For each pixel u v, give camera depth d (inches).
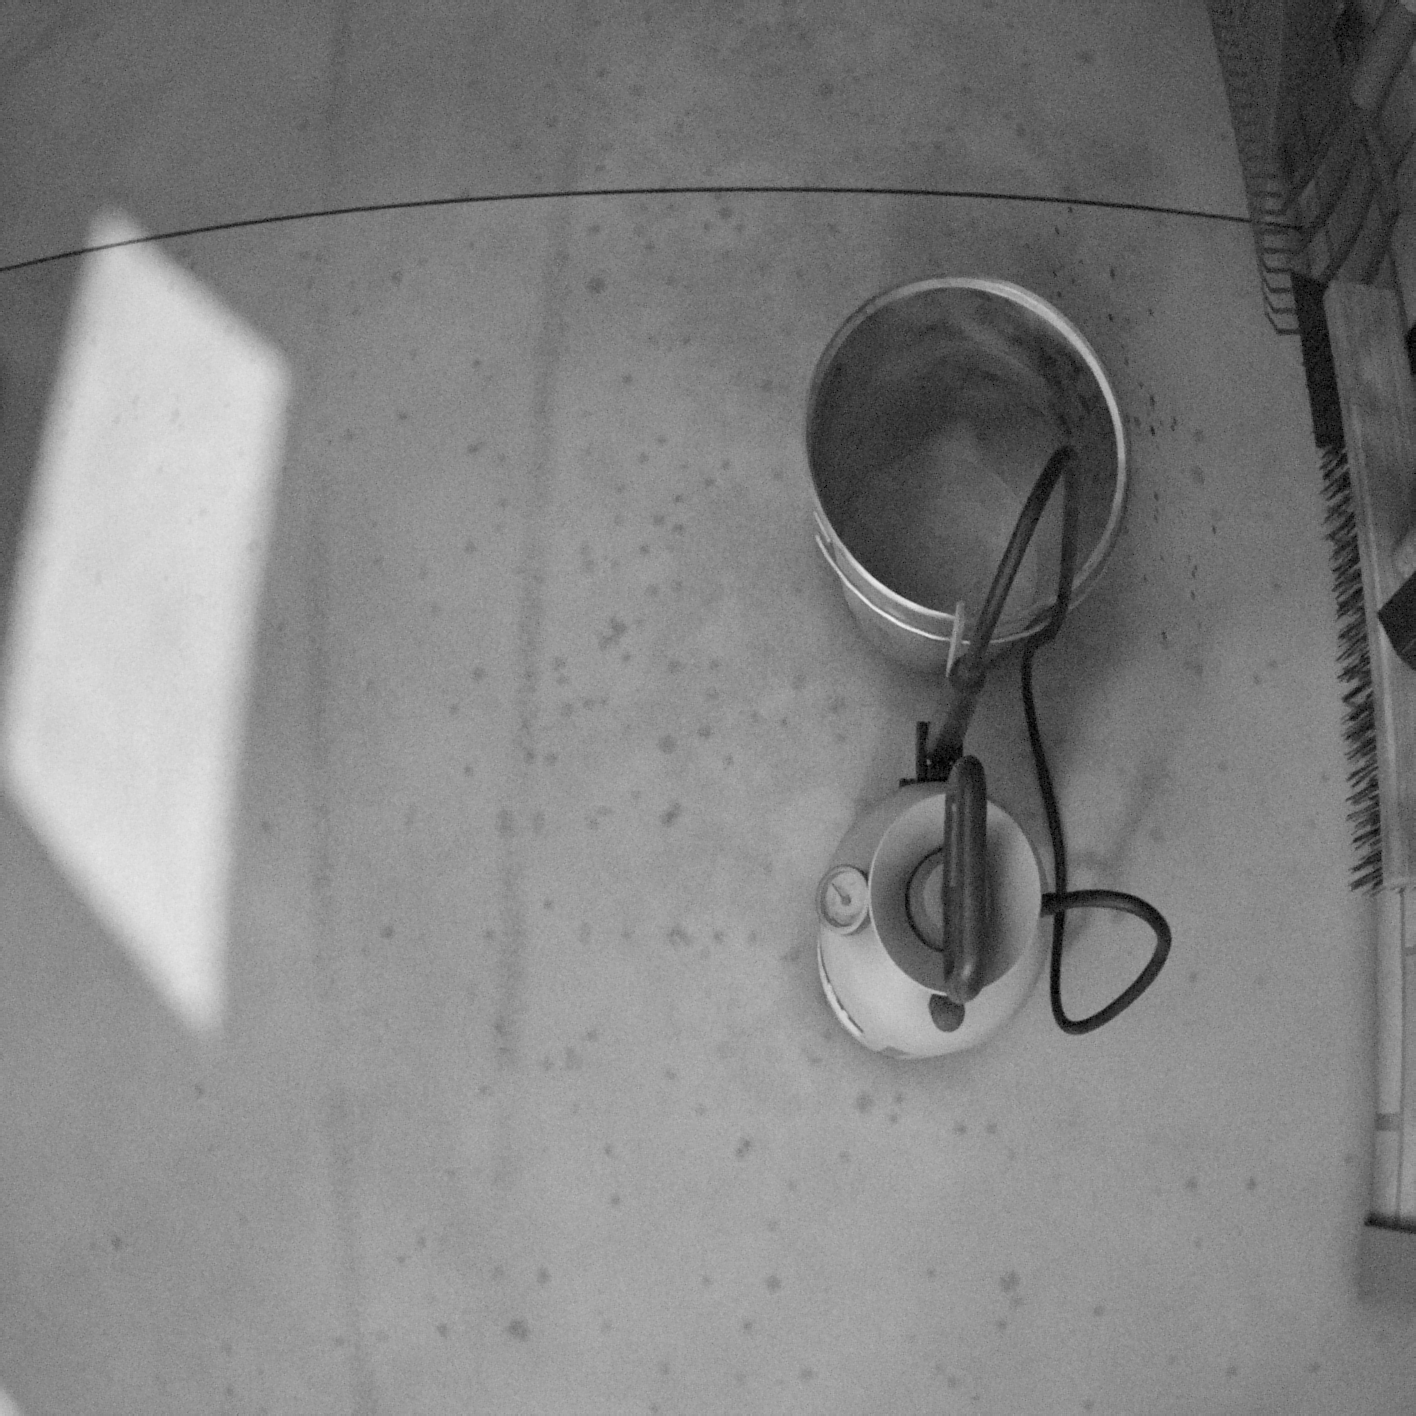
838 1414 42.70
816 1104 45.40
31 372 55.69
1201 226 52.30
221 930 48.52
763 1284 44.04
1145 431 50.26
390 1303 44.74
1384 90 36.43
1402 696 30.44
